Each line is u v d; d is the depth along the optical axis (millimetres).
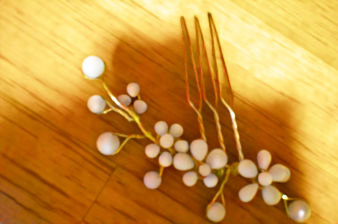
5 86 148
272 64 168
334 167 164
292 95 167
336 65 173
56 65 153
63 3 158
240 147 150
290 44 172
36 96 149
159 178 144
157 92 157
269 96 165
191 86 160
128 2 163
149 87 157
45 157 145
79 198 145
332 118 168
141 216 147
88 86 153
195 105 159
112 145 143
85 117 151
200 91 155
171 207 150
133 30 161
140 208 148
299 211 147
